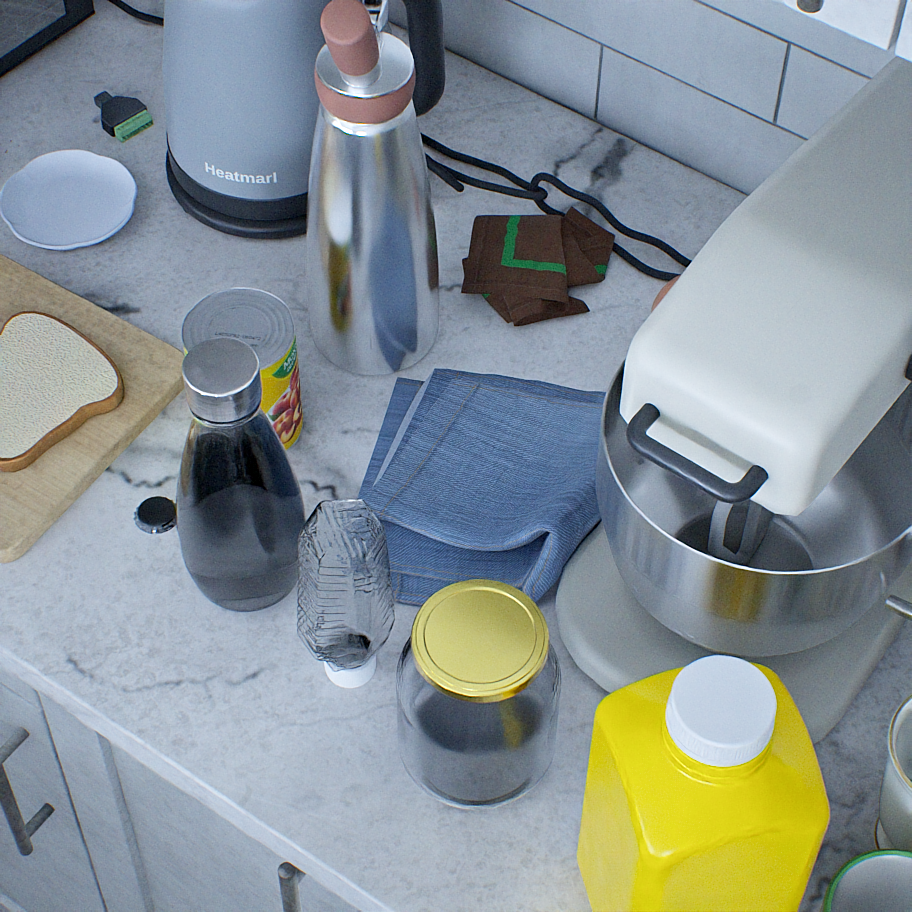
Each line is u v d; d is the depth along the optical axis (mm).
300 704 1260
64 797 1592
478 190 1539
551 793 1224
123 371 1404
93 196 1520
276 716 1254
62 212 1510
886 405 1080
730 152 1517
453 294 1473
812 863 1042
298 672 1274
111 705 1258
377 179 1278
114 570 1320
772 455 1016
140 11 1662
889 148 1108
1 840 1849
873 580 1126
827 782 1231
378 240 1314
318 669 1276
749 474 1026
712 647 1187
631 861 1024
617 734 1021
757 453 1023
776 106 1457
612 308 1467
